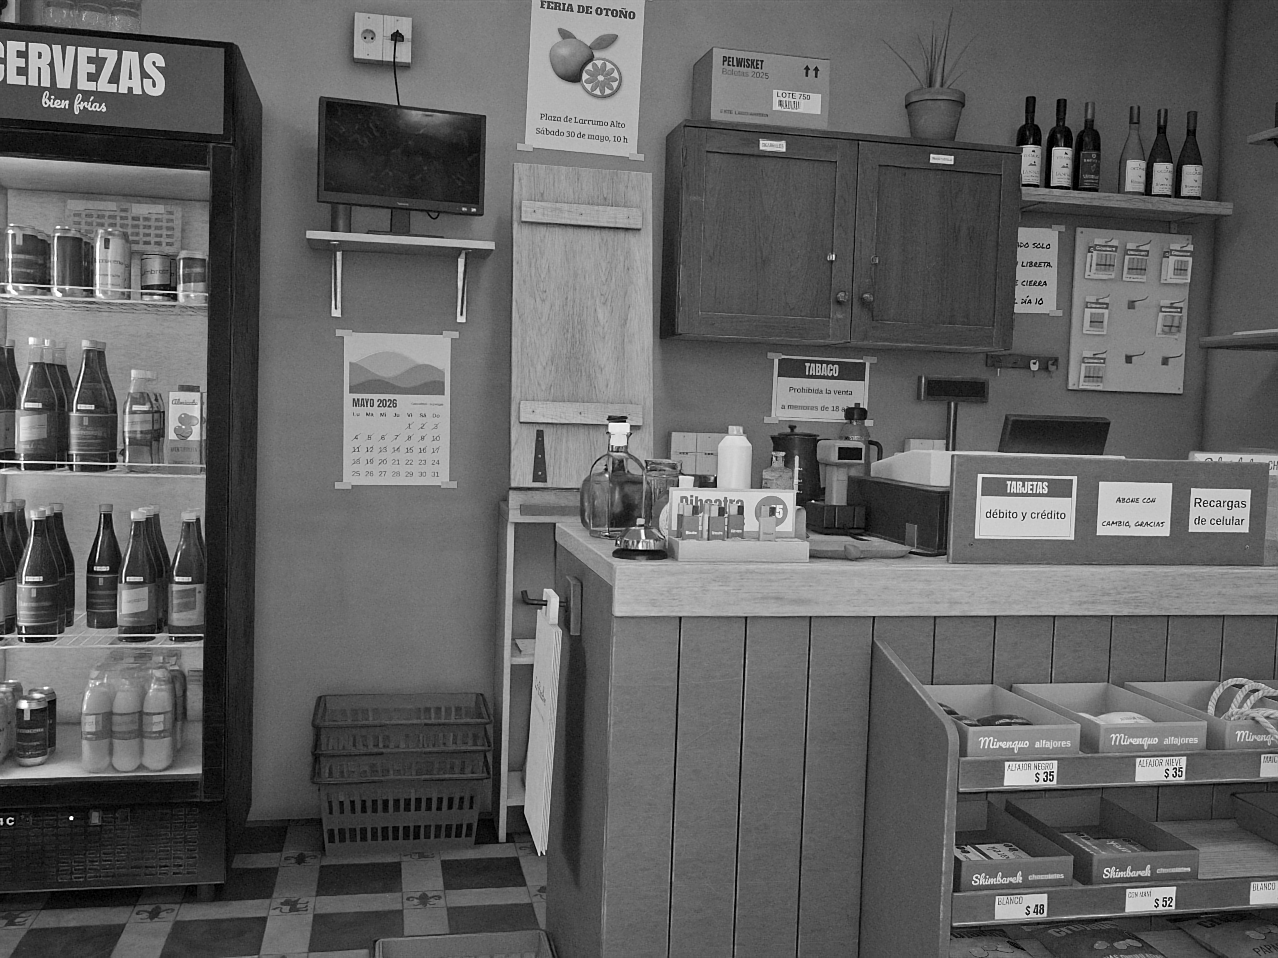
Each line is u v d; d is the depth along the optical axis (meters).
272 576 3.364
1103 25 3.773
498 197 3.427
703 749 1.800
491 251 3.260
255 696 3.374
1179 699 1.942
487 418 3.458
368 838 3.161
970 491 1.897
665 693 1.783
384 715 3.450
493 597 3.493
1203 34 3.845
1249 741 1.698
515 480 3.181
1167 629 1.951
